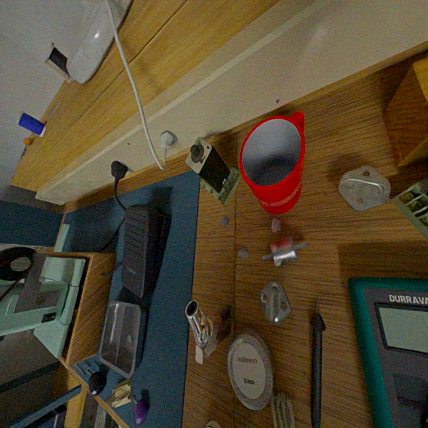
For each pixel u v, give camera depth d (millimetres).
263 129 186
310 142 236
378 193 158
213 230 290
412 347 122
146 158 344
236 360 191
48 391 971
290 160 223
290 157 216
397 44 154
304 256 205
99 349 379
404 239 162
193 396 237
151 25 177
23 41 362
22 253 323
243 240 255
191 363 251
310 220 211
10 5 310
